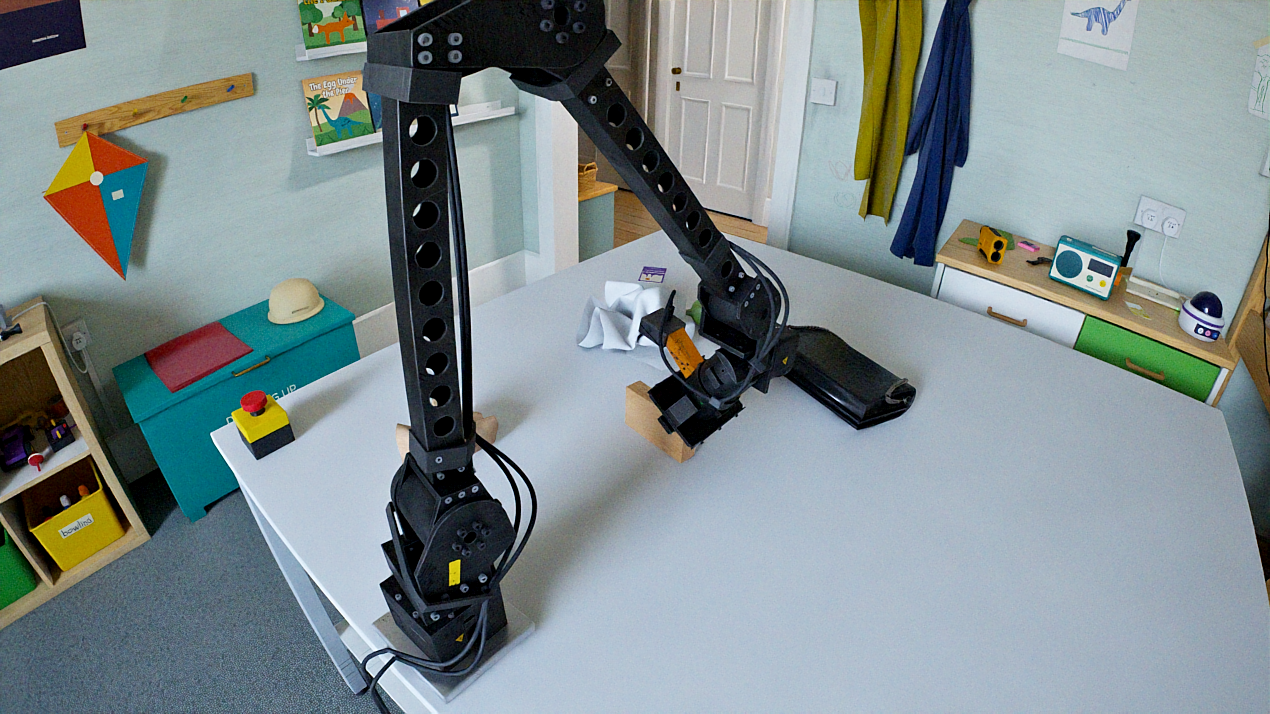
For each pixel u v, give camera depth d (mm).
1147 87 1201
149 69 1376
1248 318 1161
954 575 640
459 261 451
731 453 834
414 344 397
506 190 2830
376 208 2292
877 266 1980
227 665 1223
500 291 3015
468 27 302
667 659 558
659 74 4108
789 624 593
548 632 580
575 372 1000
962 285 1391
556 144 2670
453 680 510
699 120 4145
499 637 556
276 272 2026
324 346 1852
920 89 1554
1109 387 1004
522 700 512
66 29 1113
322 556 640
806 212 2064
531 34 329
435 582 470
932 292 1451
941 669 533
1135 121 1263
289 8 1666
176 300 1730
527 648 562
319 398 910
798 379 948
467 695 511
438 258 400
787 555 676
